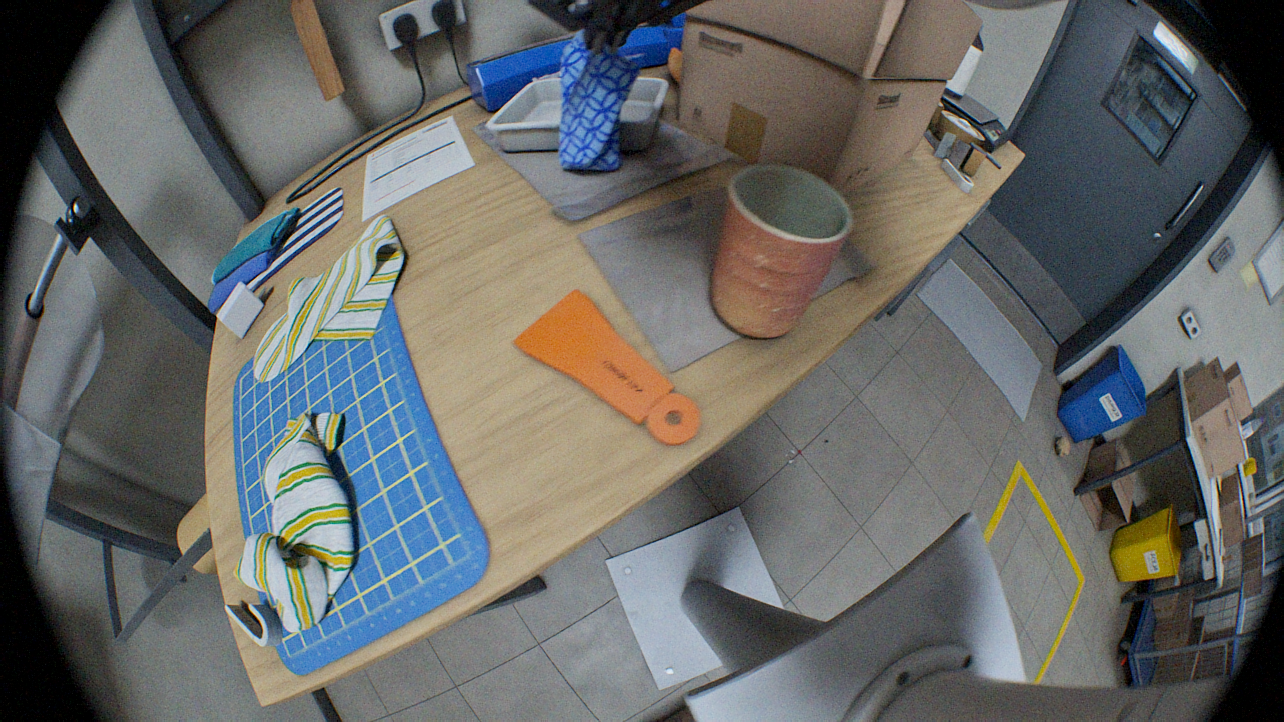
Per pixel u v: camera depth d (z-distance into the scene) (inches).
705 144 14.77
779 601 35.69
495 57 14.81
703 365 9.49
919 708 4.03
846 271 11.35
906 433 45.81
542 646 33.07
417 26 13.14
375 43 13.11
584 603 35.79
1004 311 58.92
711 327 10.04
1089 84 20.38
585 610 35.42
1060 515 37.68
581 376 9.01
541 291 10.49
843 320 10.36
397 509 7.31
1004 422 46.57
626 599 35.81
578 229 11.76
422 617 6.27
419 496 7.51
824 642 5.95
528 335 9.65
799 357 9.69
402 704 26.77
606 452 8.38
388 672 28.62
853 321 10.36
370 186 13.79
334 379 8.81
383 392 8.71
